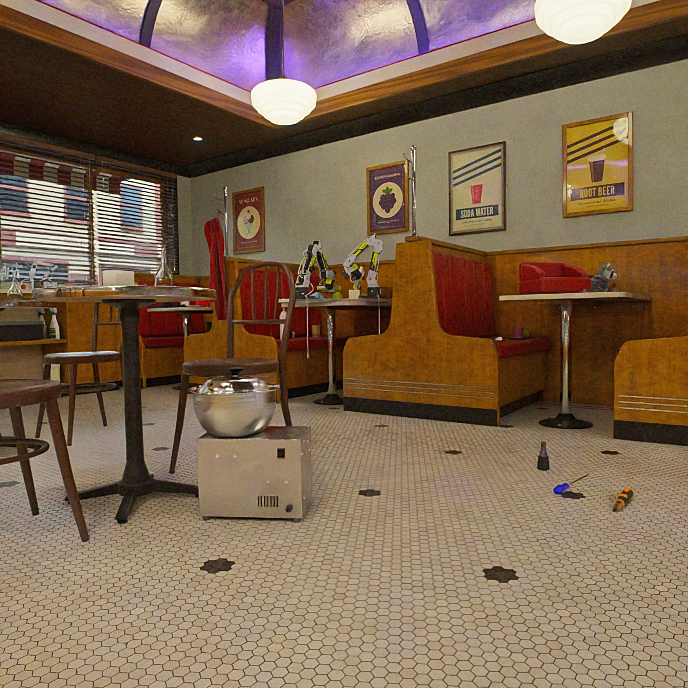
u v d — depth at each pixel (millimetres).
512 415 3487
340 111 4567
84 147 5212
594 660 988
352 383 3706
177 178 6120
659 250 3563
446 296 3550
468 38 3910
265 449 1700
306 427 1875
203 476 1723
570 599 1209
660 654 998
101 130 4894
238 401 1677
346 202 5020
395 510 1803
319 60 4601
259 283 4571
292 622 1139
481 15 3804
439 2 3890
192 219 6281
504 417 3423
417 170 4582
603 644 1037
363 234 4930
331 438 2903
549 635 1073
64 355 2847
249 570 1382
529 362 3726
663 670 951
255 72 4759
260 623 1136
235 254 5878
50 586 1298
